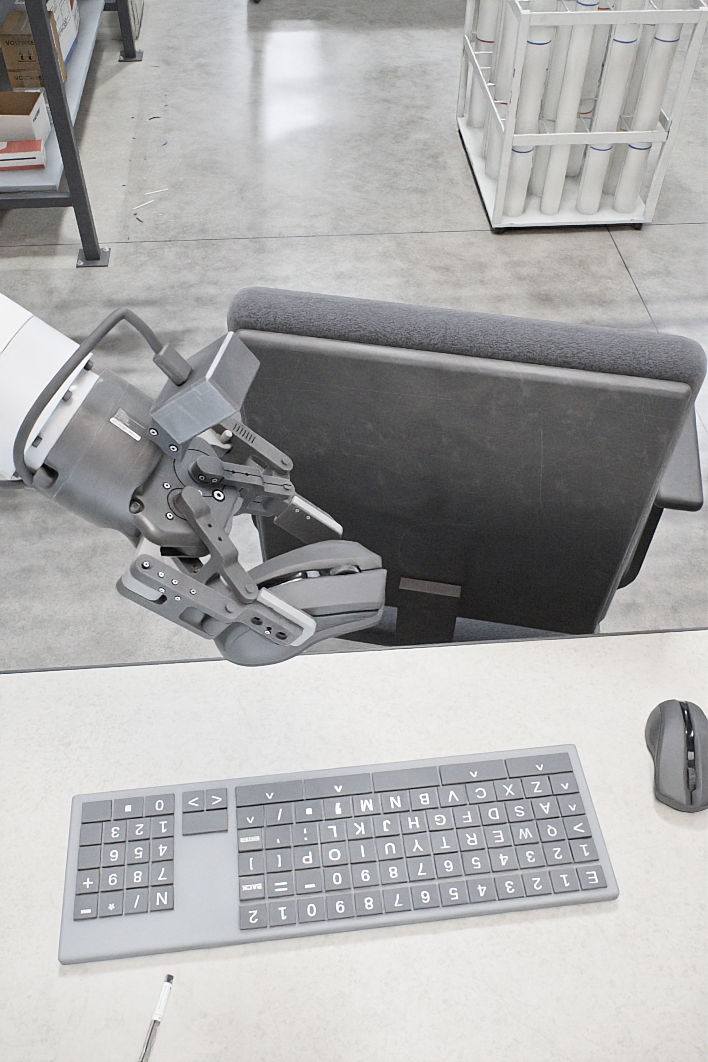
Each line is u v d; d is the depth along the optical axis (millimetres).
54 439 457
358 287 2581
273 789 783
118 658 1764
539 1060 669
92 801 777
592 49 2637
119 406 464
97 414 457
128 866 738
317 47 3660
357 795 784
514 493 913
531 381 791
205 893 728
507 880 735
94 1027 680
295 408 871
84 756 823
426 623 1097
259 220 2806
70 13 3045
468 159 3074
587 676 885
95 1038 675
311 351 810
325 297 824
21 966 707
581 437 834
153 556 469
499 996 697
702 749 796
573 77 2469
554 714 857
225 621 469
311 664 890
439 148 3122
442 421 849
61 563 1916
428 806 775
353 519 995
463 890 729
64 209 2833
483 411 829
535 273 2638
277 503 547
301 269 2636
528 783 790
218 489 512
